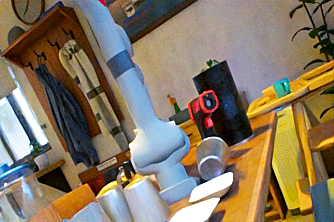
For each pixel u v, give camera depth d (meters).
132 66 0.653
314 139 1.399
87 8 0.619
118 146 2.566
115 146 2.651
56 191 3.000
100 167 2.742
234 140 0.885
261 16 2.022
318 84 1.193
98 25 0.626
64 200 1.347
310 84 1.199
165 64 2.302
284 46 2.041
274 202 2.259
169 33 2.222
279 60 2.076
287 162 1.984
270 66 2.104
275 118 1.039
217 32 2.129
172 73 2.309
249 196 0.499
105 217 0.599
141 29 2.261
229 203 0.514
